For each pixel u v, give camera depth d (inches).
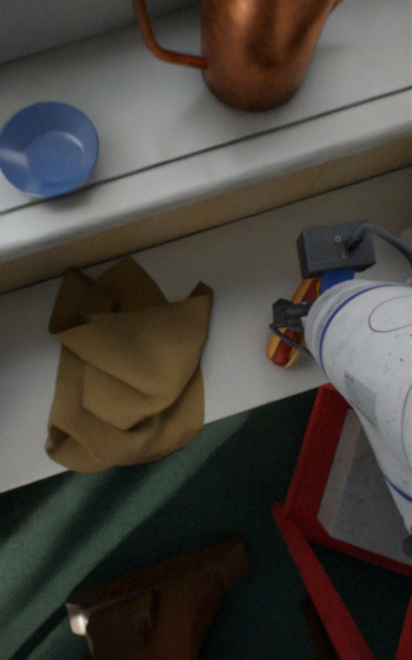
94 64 11.85
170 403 16.46
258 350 18.03
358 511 33.87
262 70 9.84
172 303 18.12
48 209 11.27
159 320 17.80
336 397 39.00
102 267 18.54
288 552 42.67
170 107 11.67
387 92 11.73
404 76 11.78
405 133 11.99
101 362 16.73
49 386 17.84
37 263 16.21
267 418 44.48
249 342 18.08
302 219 18.83
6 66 11.85
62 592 42.20
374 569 42.44
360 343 8.26
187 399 17.69
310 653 41.40
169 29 11.99
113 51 11.90
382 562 37.48
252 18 8.42
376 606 41.97
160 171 11.41
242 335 18.12
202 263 18.56
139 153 11.48
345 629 22.70
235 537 42.08
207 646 41.50
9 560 42.62
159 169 11.44
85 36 11.78
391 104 11.67
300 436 44.23
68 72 11.82
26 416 17.67
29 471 17.37
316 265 12.83
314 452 38.34
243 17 8.47
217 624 41.77
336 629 23.18
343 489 34.16
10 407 17.73
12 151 11.08
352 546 37.23
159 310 17.99
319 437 38.52
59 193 10.63
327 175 17.02
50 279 18.54
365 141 11.69
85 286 17.96
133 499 43.40
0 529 43.03
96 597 39.16
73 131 11.32
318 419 39.19
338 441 38.46
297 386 17.82
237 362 17.96
